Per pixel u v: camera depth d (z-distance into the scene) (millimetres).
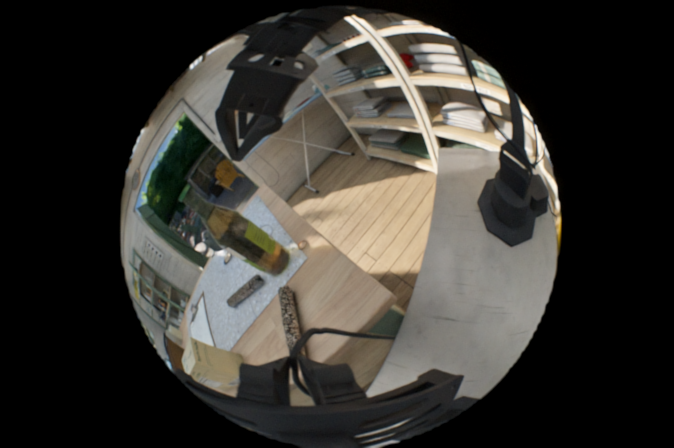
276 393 59
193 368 153
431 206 1289
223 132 102
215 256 627
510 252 265
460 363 213
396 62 648
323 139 2379
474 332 238
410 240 1249
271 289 349
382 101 1341
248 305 362
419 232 1241
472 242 343
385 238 1370
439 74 587
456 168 464
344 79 1220
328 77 1671
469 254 335
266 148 2011
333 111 2258
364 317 230
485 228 335
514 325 170
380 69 892
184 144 24442
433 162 1247
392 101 1475
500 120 608
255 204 627
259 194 662
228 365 228
